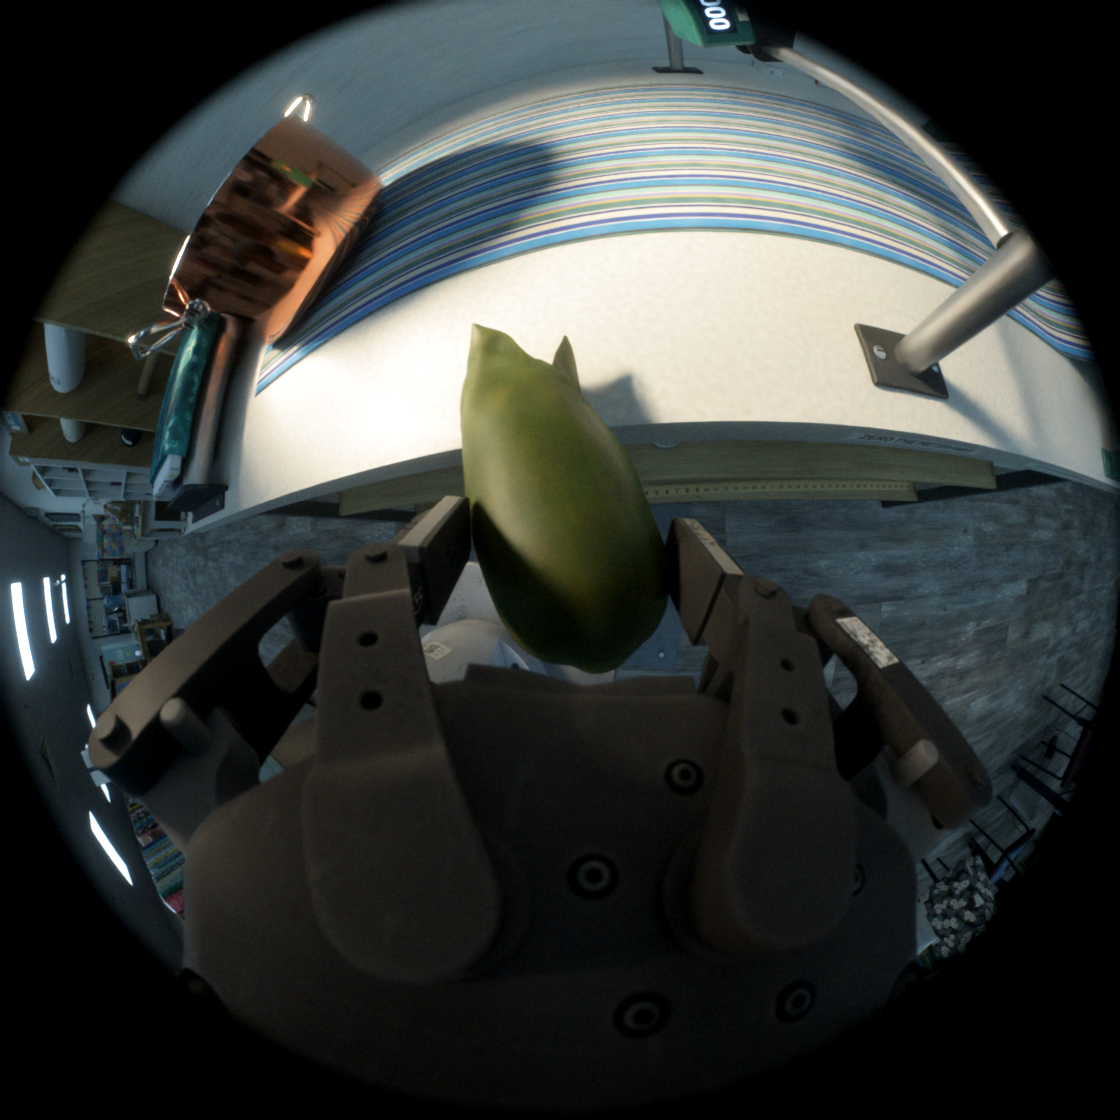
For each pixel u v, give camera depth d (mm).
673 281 133
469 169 167
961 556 602
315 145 73
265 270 132
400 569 55
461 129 173
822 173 81
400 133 214
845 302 103
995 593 515
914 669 679
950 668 608
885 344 95
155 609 3423
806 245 105
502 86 157
